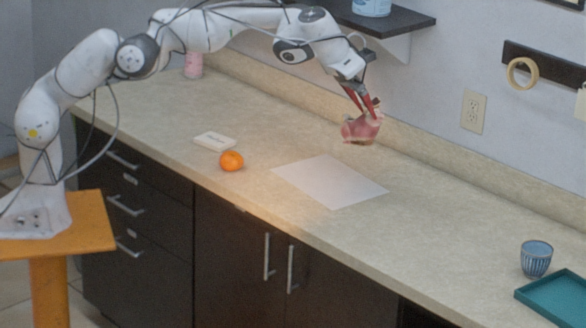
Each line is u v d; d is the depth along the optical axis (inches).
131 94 131.92
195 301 123.48
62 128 175.31
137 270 130.18
